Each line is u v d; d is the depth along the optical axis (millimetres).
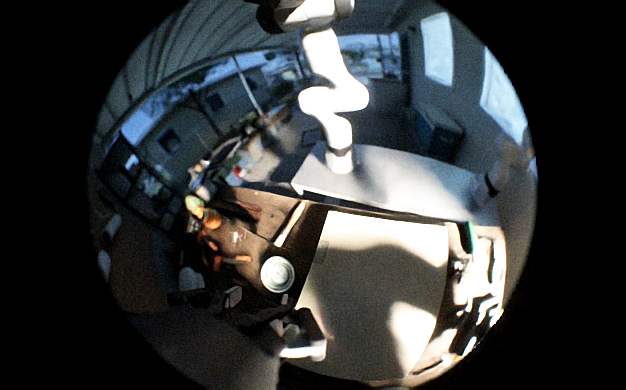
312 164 690
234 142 1377
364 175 560
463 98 376
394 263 184
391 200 454
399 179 495
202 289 76
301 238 330
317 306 173
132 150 254
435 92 834
